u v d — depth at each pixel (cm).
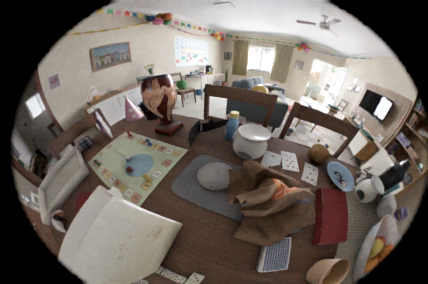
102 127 34.0
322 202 20.0
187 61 221.5
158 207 21.7
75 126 30.5
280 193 21.3
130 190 23.7
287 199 16.4
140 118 53.1
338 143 165.2
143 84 24.4
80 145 29.8
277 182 20.5
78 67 42.5
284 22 89.3
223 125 46.3
